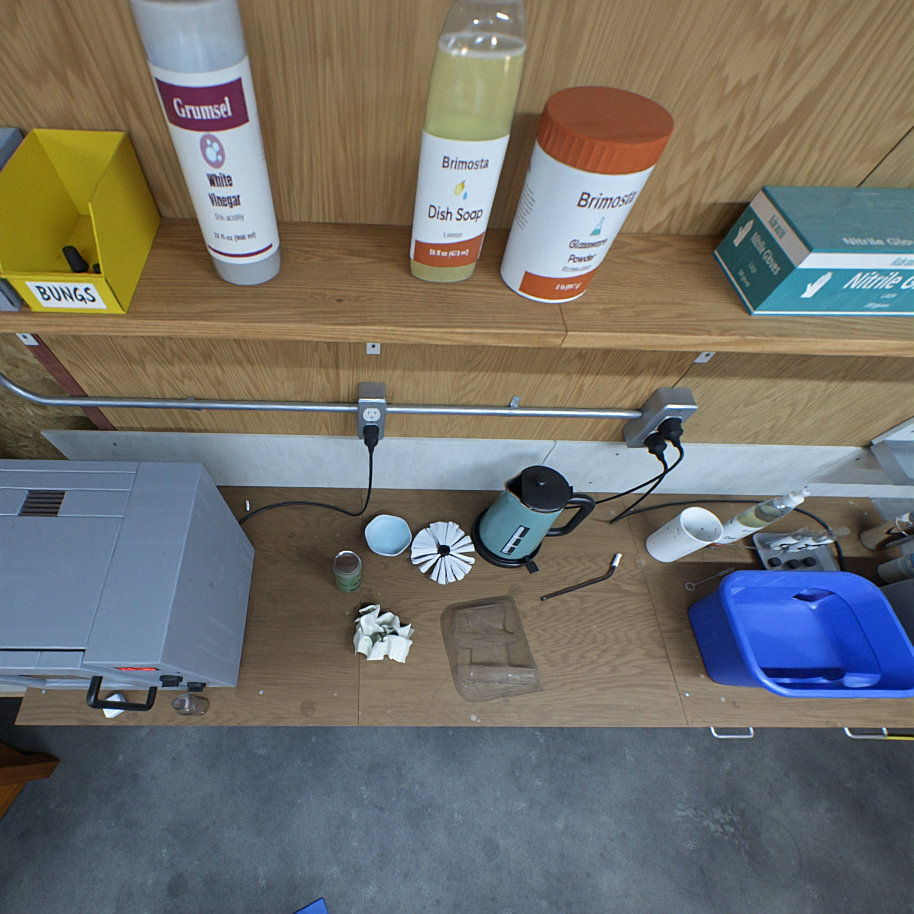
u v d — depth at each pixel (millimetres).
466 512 980
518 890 1416
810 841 1501
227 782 1525
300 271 440
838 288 405
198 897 1383
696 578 925
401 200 460
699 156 424
